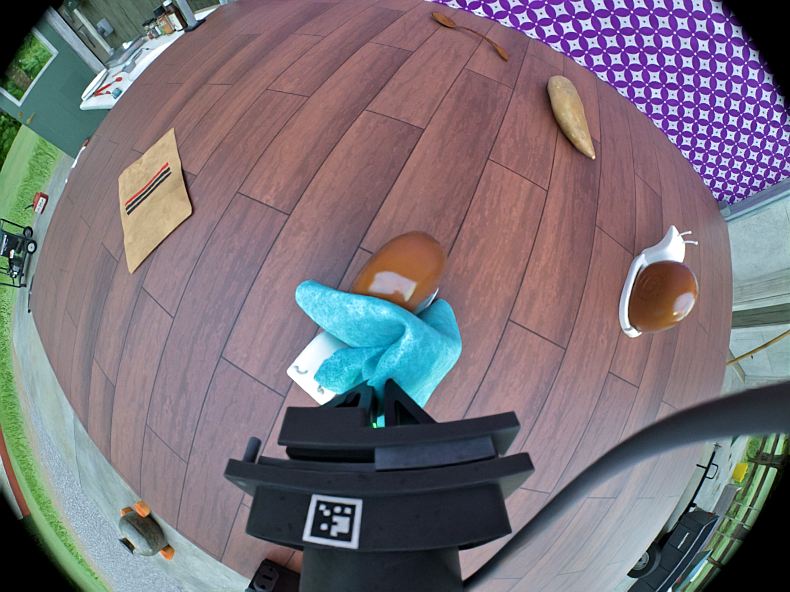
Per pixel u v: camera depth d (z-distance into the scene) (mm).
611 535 198
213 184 286
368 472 66
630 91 321
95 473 828
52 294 254
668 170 314
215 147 296
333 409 88
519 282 269
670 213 295
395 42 335
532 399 248
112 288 261
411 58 327
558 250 276
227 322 258
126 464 214
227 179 287
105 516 727
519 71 331
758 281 419
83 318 251
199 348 252
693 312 265
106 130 323
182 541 815
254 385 248
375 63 323
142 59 488
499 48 323
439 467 69
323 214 278
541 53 349
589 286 269
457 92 313
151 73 352
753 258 413
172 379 245
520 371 253
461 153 294
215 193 283
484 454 69
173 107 317
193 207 280
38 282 257
